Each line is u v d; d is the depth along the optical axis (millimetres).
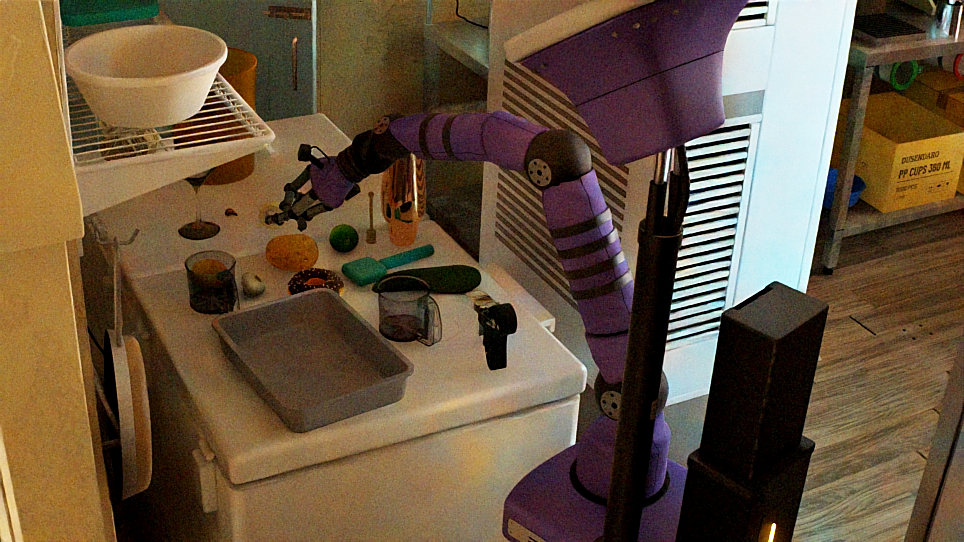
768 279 2618
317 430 2042
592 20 1424
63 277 1479
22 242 1403
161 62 1837
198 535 2318
